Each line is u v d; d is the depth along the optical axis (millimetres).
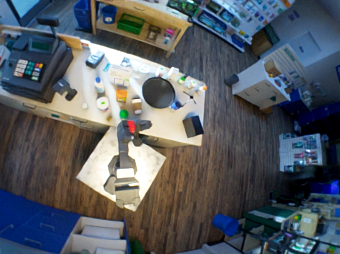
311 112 3472
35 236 530
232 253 1437
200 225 1812
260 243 1584
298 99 3102
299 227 1605
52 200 1120
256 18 2541
